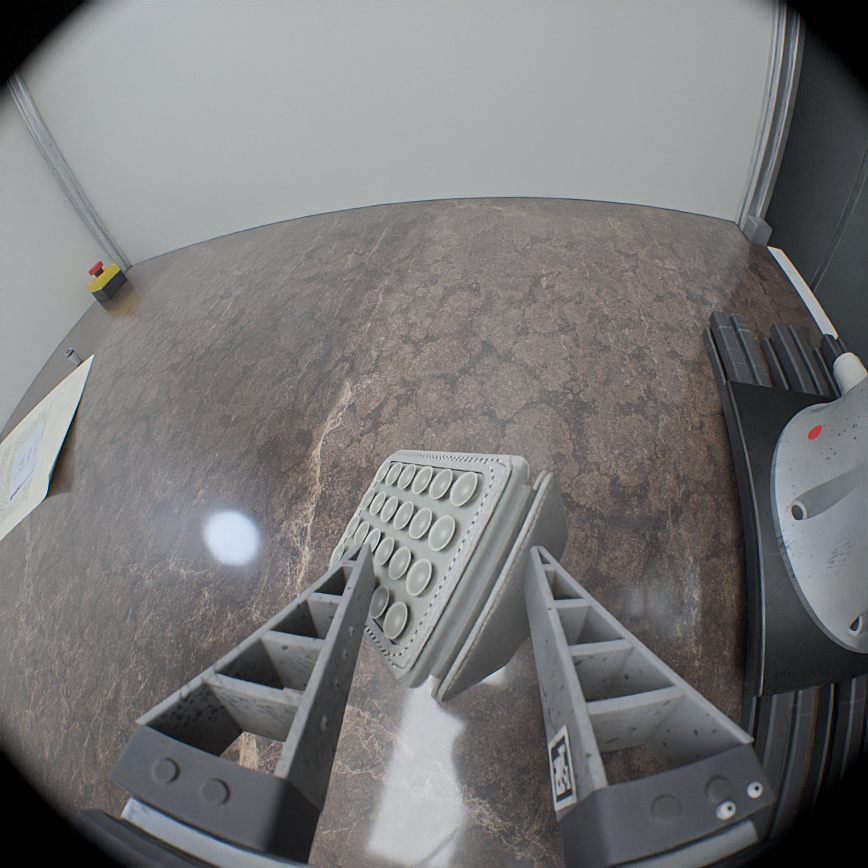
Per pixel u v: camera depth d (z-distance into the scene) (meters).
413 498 0.123
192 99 0.352
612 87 0.282
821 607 0.098
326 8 0.250
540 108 0.330
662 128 0.301
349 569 0.087
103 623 0.195
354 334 0.323
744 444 0.163
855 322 0.438
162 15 0.220
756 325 0.252
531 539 0.090
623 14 0.203
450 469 0.115
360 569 0.085
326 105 0.369
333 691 0.058
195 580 0.211
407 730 0.147
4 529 0.273
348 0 0.241
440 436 0.246
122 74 0.289
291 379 0.304
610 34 0.228
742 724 0.105
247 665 0.057
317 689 0.051
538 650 0.074
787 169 0.437
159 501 0.255
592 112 0.316
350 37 0.285
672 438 0.213
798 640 0.100
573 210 0.402
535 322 0.293
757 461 0.155
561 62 0.275
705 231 0.347
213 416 0.298
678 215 0.374
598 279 0.314
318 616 0.076
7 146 0.277
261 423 0.282
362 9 0.252
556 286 0.316
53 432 0.358
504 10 0.236
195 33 0.259
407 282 0.356
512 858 0.095
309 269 0.414
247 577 0.208
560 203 0.417
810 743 0.082
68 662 0.173
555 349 0.272
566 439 0.228
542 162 0.390
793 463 0.136
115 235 0.606
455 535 0.092
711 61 0.207
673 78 0.244
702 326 0.262
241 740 0.146
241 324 0.375
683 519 0.183
